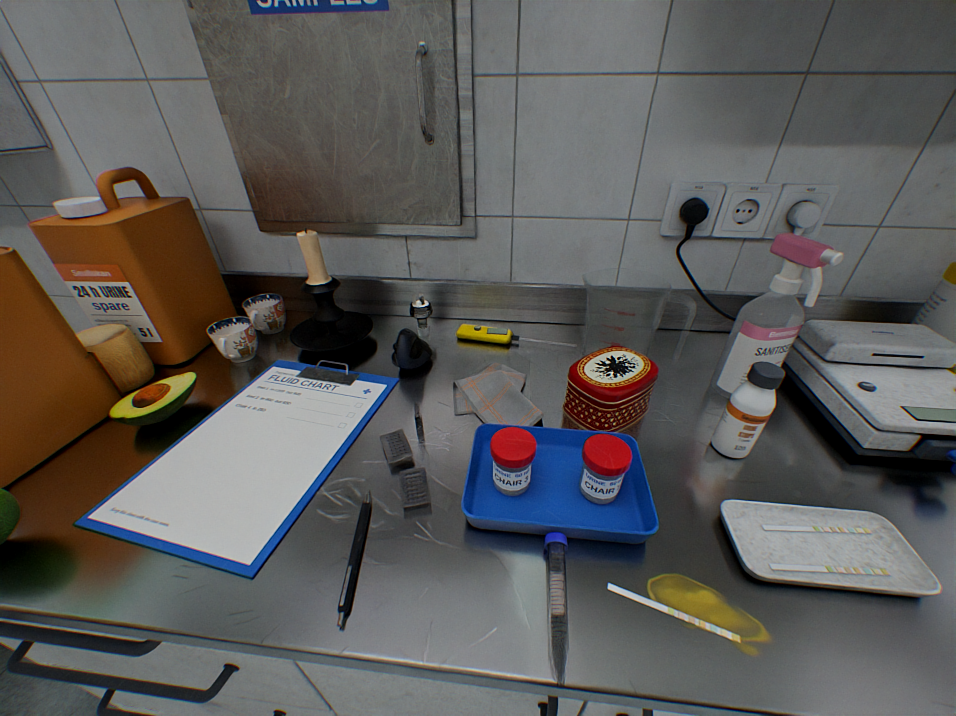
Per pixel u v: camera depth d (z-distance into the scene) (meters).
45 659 0.601
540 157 0.628
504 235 0.706
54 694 1.012
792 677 0.305
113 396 0.559
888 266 0.663
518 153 0.628
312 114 0.605
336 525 0.416
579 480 0.460
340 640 0.328
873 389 0.492
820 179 0.602
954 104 0.533
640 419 0.550
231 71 0.584
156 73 0.619
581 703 0.438
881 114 0.548
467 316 0.793
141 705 0.719
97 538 0.404
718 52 0.530
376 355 0.688
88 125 0.676
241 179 0.700
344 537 0.404
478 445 0.489
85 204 0.535
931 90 0.528
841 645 0.323
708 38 0.523
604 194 0.649
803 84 0.539
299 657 0.332
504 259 0.732
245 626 0.336
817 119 0.560
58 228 0.529
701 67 0.541
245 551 0.388
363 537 0.398
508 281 0.757
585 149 0.614
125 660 0.550
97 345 0.554
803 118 0.561
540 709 0.448
